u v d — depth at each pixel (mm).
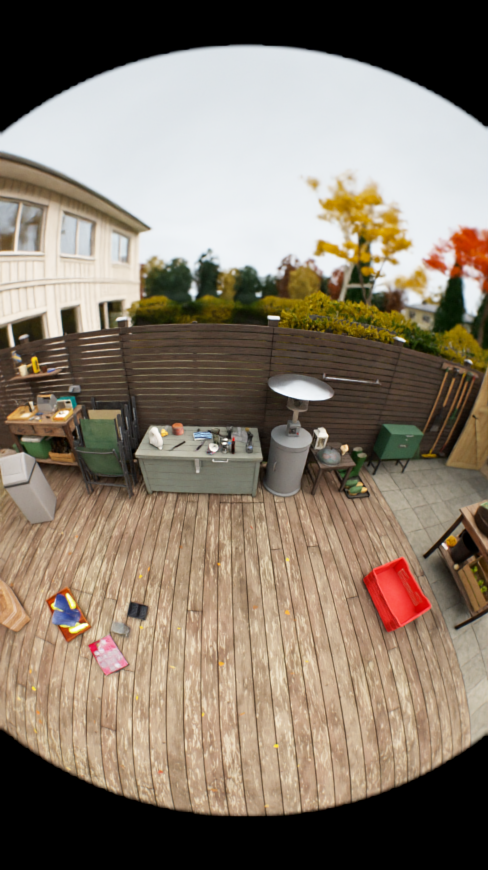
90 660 900
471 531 1310
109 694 703
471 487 2707
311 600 1594
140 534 2035
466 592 1189
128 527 2079
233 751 460
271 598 1617
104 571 1621
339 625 1383
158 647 1162
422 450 3204
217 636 1403
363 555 1952
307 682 981
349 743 418
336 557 1954
